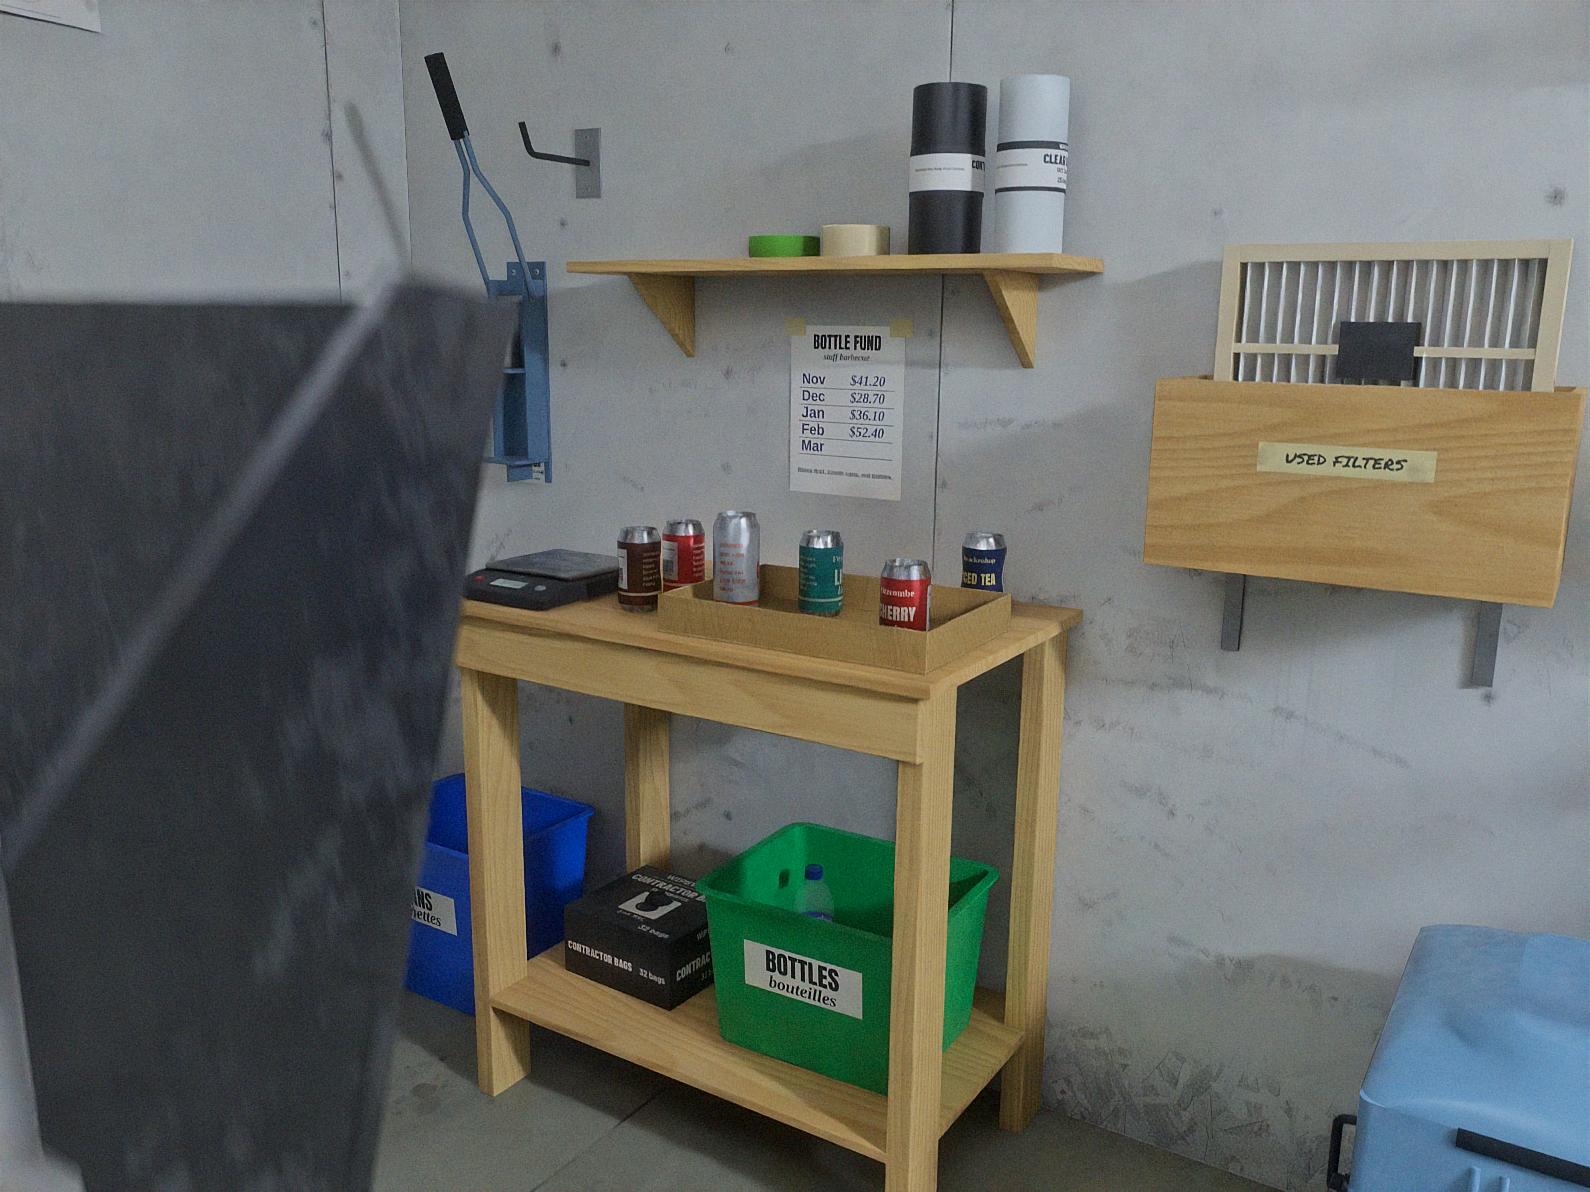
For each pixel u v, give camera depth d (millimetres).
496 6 2404
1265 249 1693
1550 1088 1267
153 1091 124
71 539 176
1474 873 1750
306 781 130
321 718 130
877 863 2144
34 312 184
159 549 165
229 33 2246
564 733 2635
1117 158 1842
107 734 111
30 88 1986
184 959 123
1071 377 1934
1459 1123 1271
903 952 1682
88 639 174
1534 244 1532
